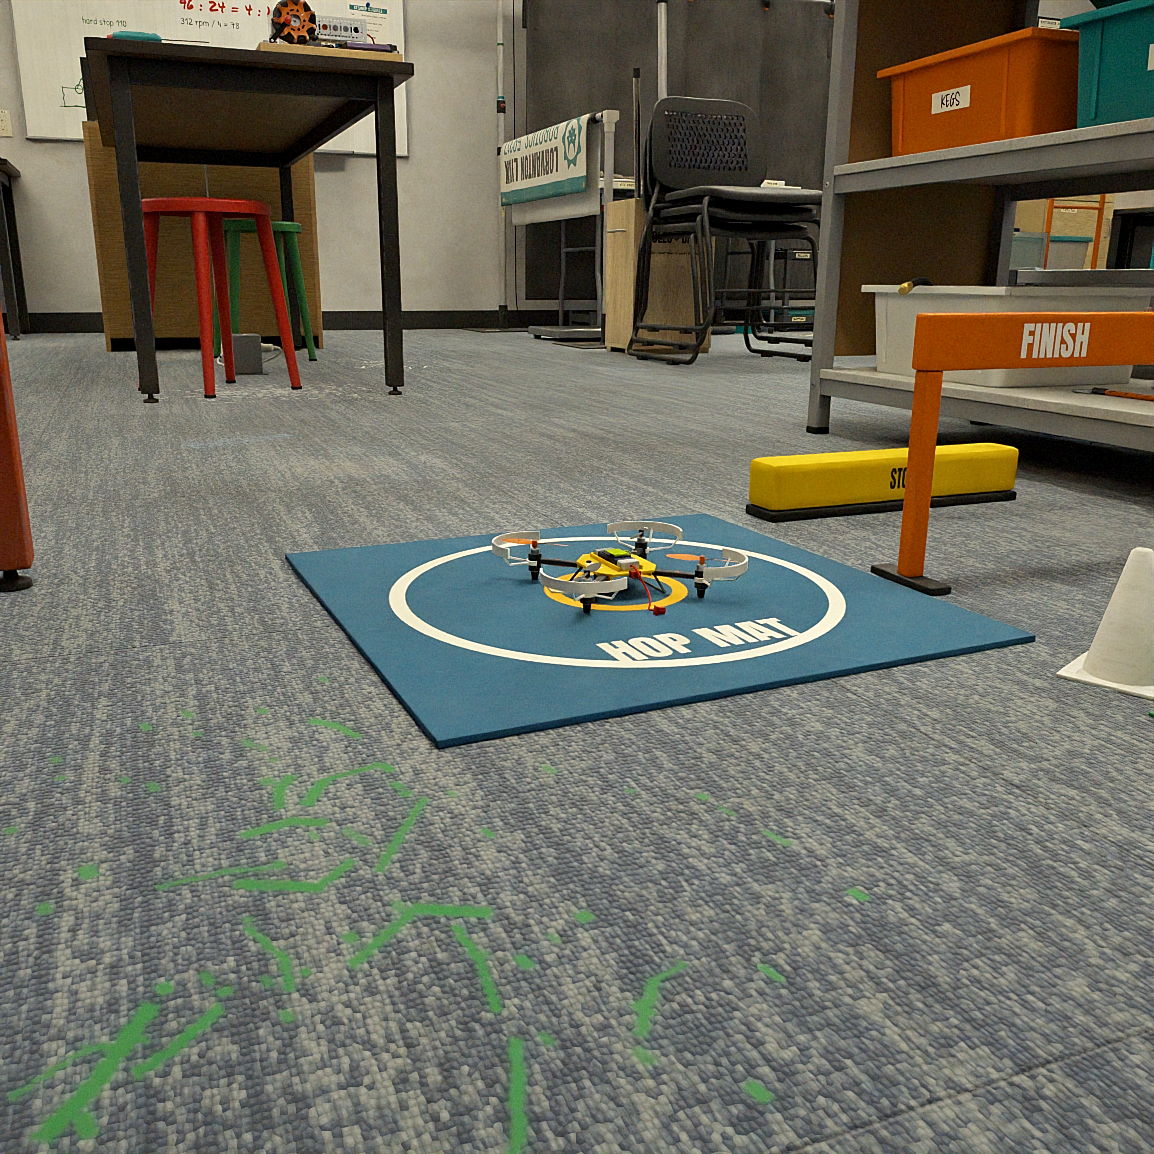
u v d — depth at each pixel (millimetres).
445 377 3078
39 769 622
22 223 5073
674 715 706
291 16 2375
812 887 507
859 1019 417
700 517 1266
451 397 2566
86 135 3786
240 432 1968
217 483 1483
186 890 501
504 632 850
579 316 5670
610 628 862
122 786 603
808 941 466
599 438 1926
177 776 615
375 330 5745
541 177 5013
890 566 1047
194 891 500
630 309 4014
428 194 5734
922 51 1911
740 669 773
